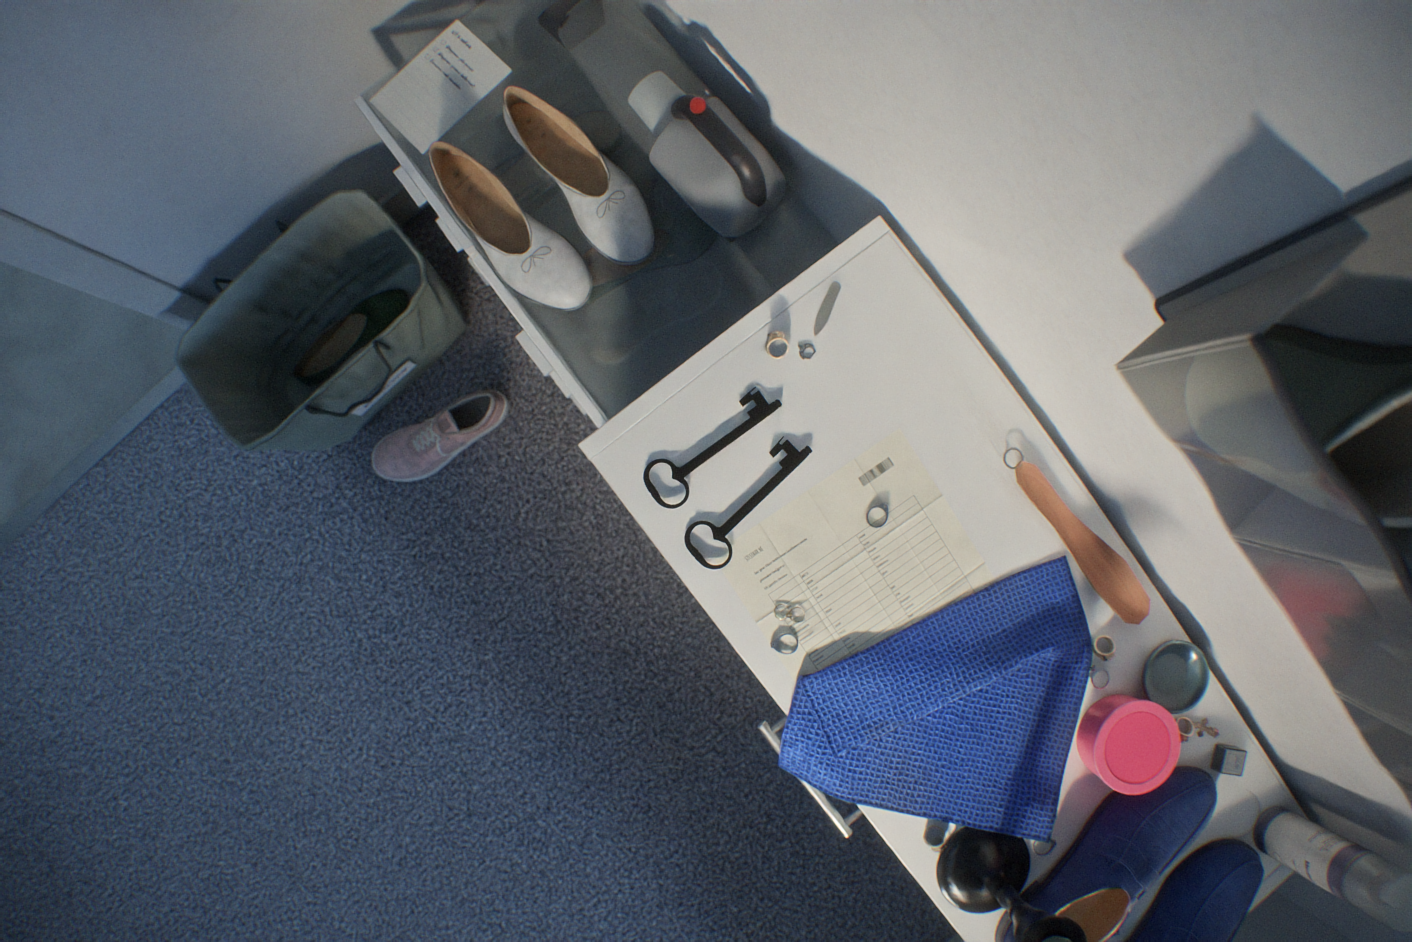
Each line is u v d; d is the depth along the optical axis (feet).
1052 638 2.590
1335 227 1.176
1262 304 1.218
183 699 5.045
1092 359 2.198
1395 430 1.240
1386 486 1.268
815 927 4.994
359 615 5.063
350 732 5.039
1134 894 2.379
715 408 2.667
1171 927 2.466
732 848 5.013
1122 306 1.908
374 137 4.211
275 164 3.832
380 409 5.037
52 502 5.079
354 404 4.305
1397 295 1.138
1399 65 0.947
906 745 2.620
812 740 2.620
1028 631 2.617
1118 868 2.398
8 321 5.132
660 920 4.997
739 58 2.883
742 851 5.012
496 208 3.223
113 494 5.091
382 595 5.068
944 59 1.859
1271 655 2.289
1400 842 2.214
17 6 2.255
